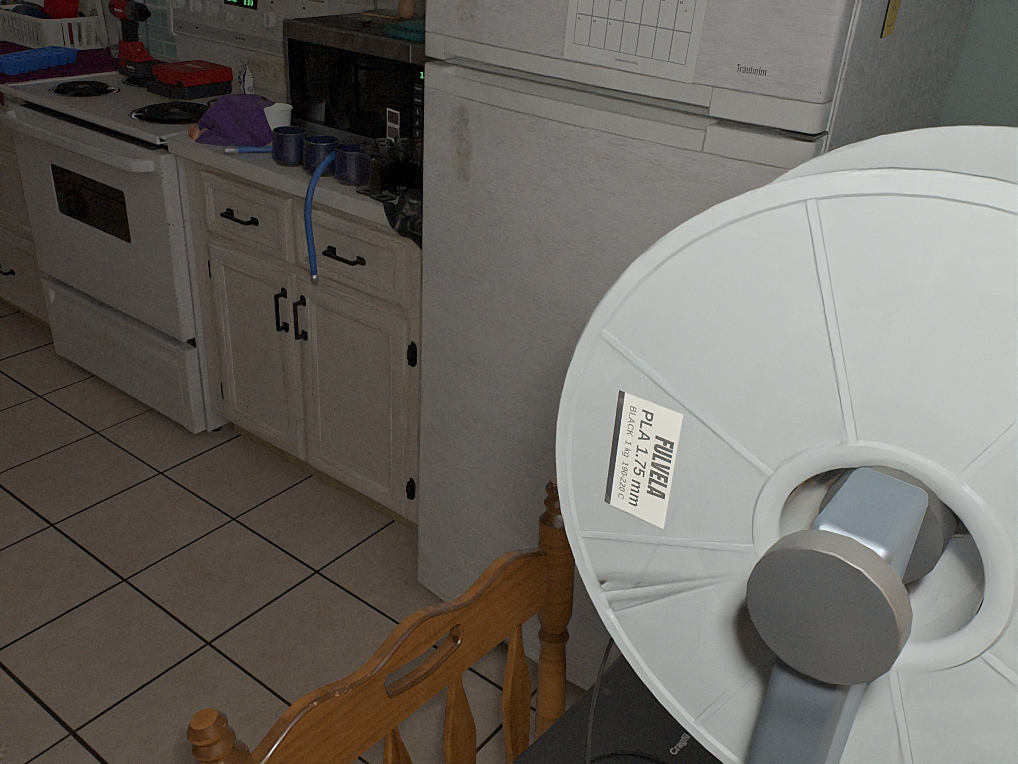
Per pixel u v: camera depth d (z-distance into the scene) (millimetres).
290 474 2615
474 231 1635
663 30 1280
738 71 1248
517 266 1594
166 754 1775
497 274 1632
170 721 1843
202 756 725
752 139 1274
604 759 909
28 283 3110
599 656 1826
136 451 2669
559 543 1046
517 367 1679
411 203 1846
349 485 2371
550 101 1434
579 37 1359
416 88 1997
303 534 2384
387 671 879
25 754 1755
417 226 1849
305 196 2040
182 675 1948
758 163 1283
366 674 863
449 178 1636
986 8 1682
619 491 282
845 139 1330
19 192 2918
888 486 213
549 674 1105
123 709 1862
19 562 2225
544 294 1578
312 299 2197
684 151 1332
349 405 2264
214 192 2291
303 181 2028
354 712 856
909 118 1578
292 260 2202
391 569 2285
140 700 1884
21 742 1778
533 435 1713
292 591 2194
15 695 1876
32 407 2843
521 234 1564
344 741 854
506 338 1671
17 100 2745
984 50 1708
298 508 2479
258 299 2338
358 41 2051
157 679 1935
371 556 2324
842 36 1185
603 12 1323
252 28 2776
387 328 2064
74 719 1833
